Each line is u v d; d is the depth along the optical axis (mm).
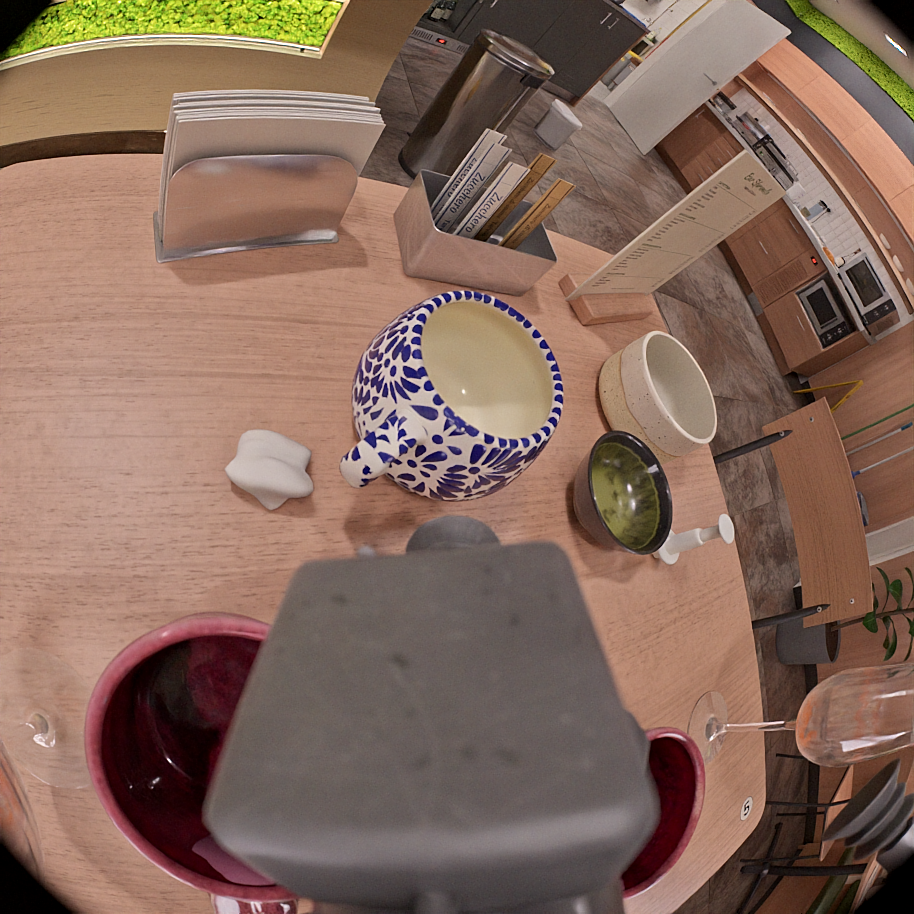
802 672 1858
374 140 232
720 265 3145
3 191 166
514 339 255
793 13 1943
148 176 238
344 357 273
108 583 165
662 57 2951
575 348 390
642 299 458
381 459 178
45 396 170
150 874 109
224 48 851
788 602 1946
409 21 955
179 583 184
